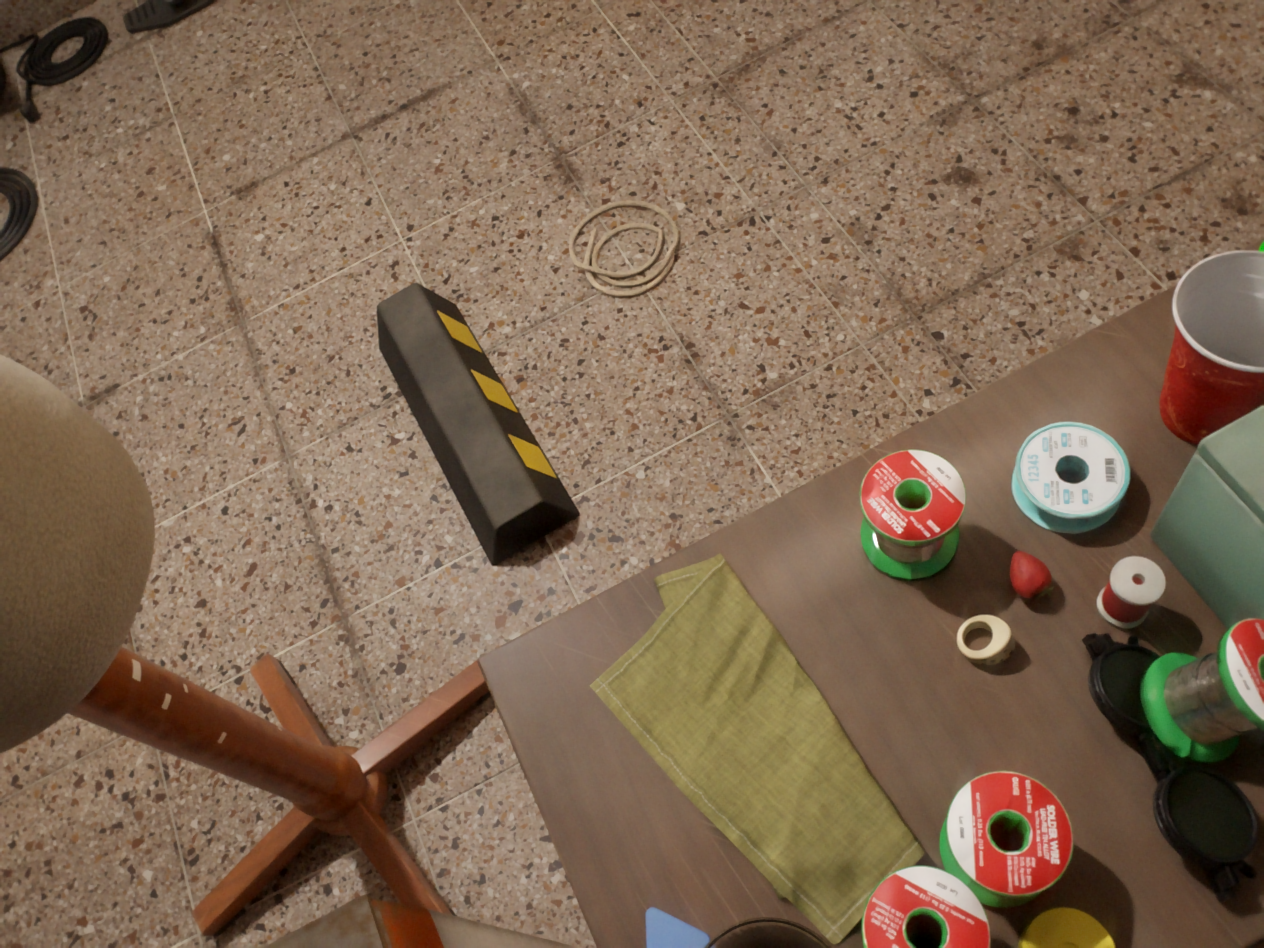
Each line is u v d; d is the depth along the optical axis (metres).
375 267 1.711
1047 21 1.654
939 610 0.621
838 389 1.419
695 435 1.433
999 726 0.583
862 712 0.603
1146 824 0.544
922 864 0.558
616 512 1.404
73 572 0.549
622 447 1.449
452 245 1.697
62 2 2.250
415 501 1.480
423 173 1.791
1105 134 1.525
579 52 1.852
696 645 0.632
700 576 0.647
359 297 1.687
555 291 1.605
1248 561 0.526
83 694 0.593
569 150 1.742
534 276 1.628
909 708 0.598
